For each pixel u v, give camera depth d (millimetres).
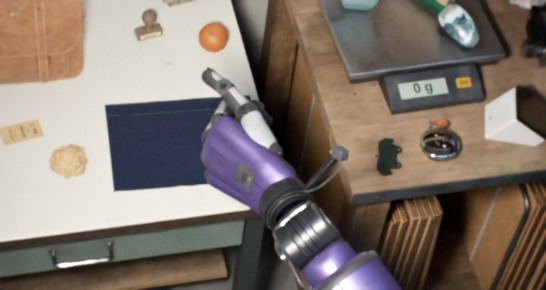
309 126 2951
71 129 2359
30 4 2250
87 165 2305
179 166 2323
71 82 2438
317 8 2531
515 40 2525
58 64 2365
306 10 2524
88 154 2323
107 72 2465
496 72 2459
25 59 2333
